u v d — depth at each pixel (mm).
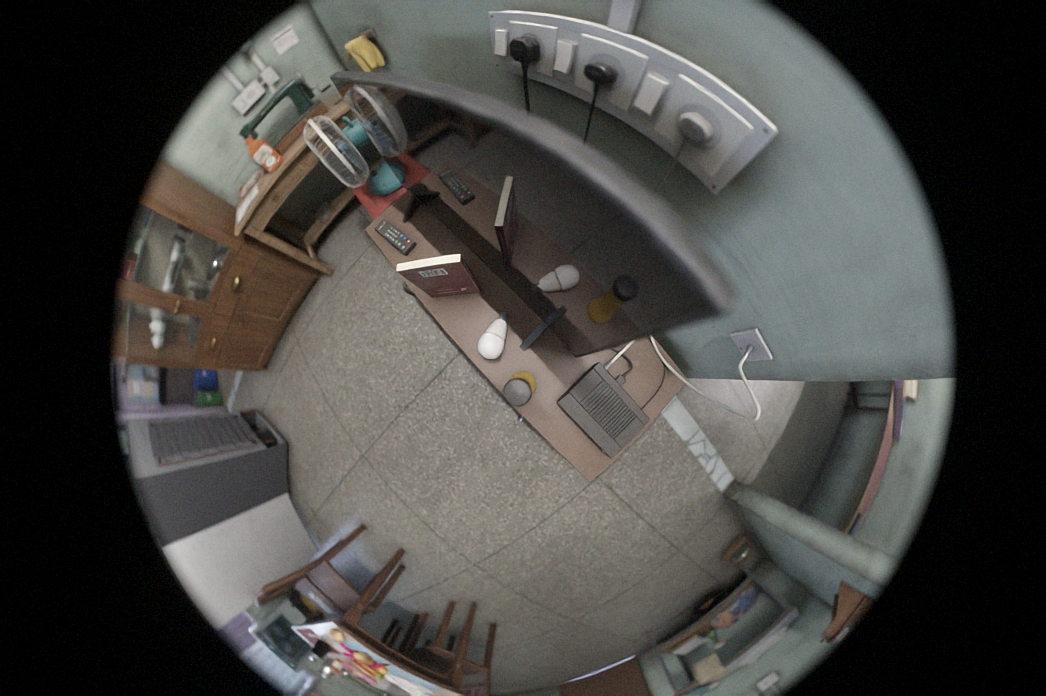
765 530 726
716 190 179
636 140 232
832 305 138
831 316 145
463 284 515
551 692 774
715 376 500
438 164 230
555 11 83
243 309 694
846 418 1021
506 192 180
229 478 490
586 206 123
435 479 1081
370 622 950
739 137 106
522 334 577
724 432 1097
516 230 235
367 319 1136
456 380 1116
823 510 747
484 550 1052
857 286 90
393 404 1107
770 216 161
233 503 466
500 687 866
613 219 115
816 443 1076
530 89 250
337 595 589
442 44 192
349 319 1136
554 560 1048
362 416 1101
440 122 140
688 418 1104
